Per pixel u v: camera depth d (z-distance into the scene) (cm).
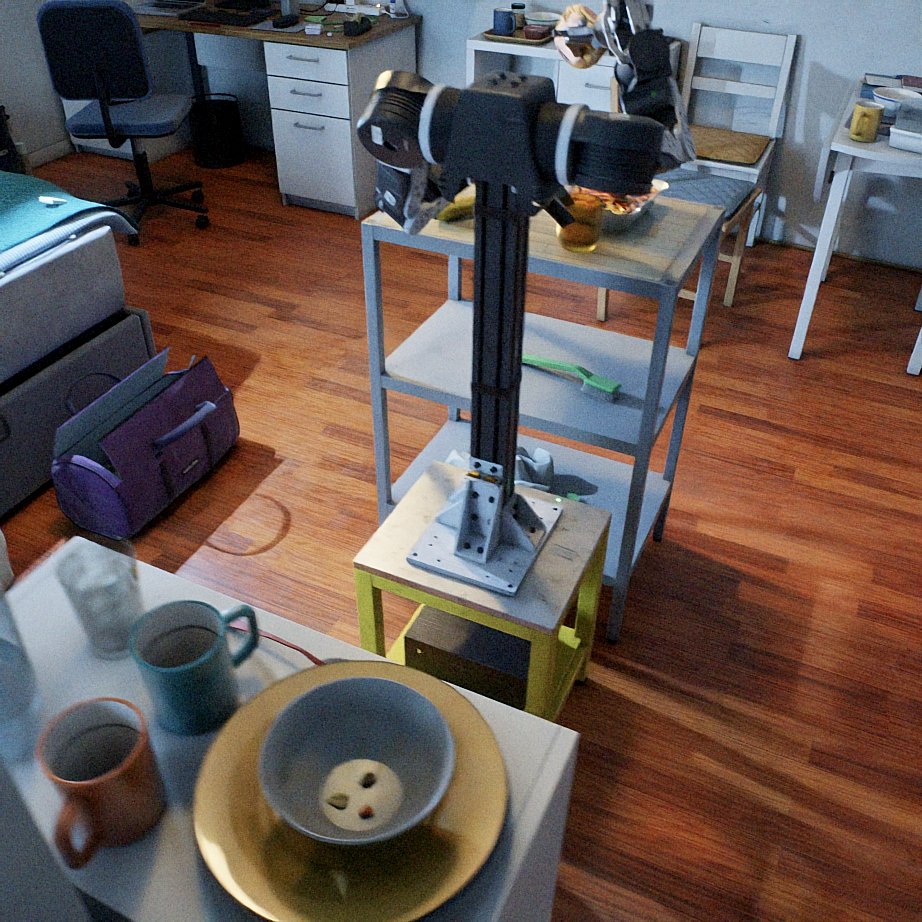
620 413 175.7
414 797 70.3
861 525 233.0
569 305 328.9
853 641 201.2
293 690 79.0
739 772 174.1
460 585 148.7
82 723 71.3
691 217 170.4
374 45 363.3
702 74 351.7
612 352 194.4
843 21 320.1
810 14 323.5
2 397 219.5
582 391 181.9
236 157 444.1
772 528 231.8
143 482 218.5
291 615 206.1
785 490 244.4
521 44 338.3
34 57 426.4
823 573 218.7
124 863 69.6
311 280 343.1
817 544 227.0
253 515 233.8
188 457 232.5
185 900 67.4
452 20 383.0
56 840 63.2
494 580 148.3
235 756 73.6
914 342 310.9
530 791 75.5
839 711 185.8
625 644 200.2
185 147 466.3
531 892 80.6
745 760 176.3
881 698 188.4
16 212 233.1
